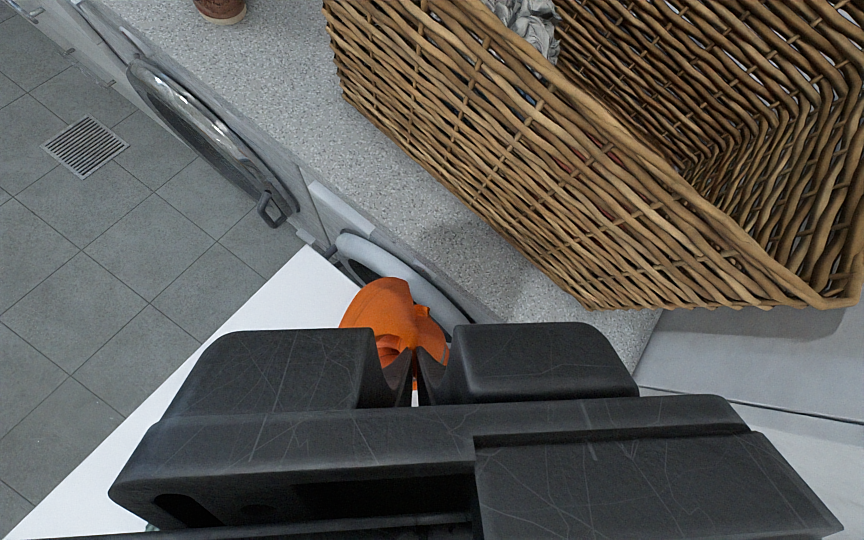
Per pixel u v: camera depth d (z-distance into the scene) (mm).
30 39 1237
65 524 347
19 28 1238
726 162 427
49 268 1081
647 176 213
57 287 1073
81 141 1189
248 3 437
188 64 401
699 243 223
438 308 629
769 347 305
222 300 1161
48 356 1027
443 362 377
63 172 1155
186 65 400
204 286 1160
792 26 345
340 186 403
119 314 1090
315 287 453
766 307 233
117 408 1031
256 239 1231
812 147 326
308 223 981
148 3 409
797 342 287
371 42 298
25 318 1038
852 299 202
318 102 424
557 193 285
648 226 248
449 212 424
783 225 286
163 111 801
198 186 1234
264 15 437
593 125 210
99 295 1091
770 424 265
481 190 365
